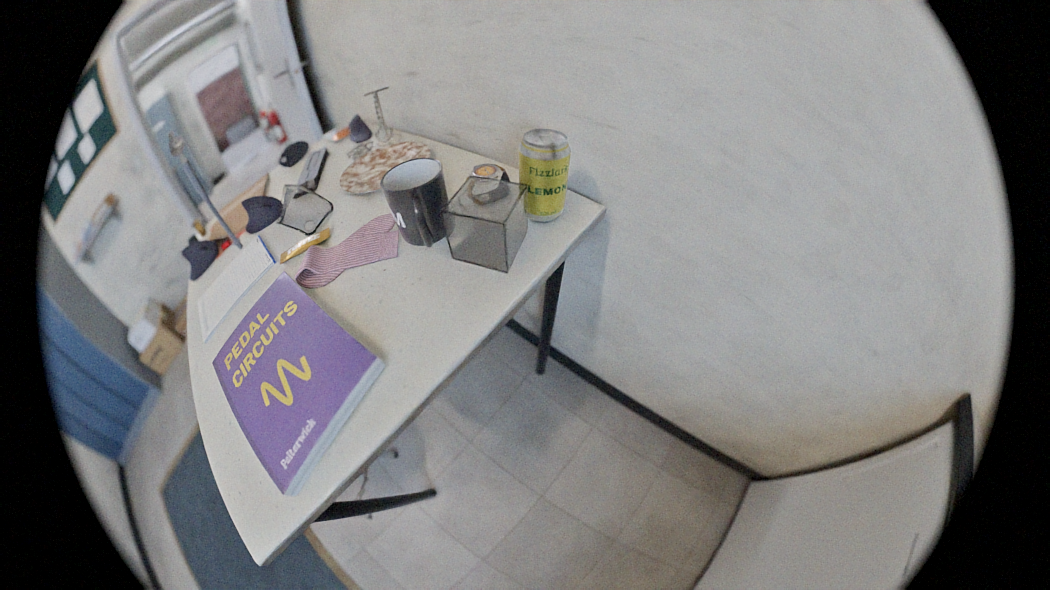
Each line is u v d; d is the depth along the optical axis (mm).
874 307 178
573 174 444
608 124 342
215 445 161
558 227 387
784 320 321
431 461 786
